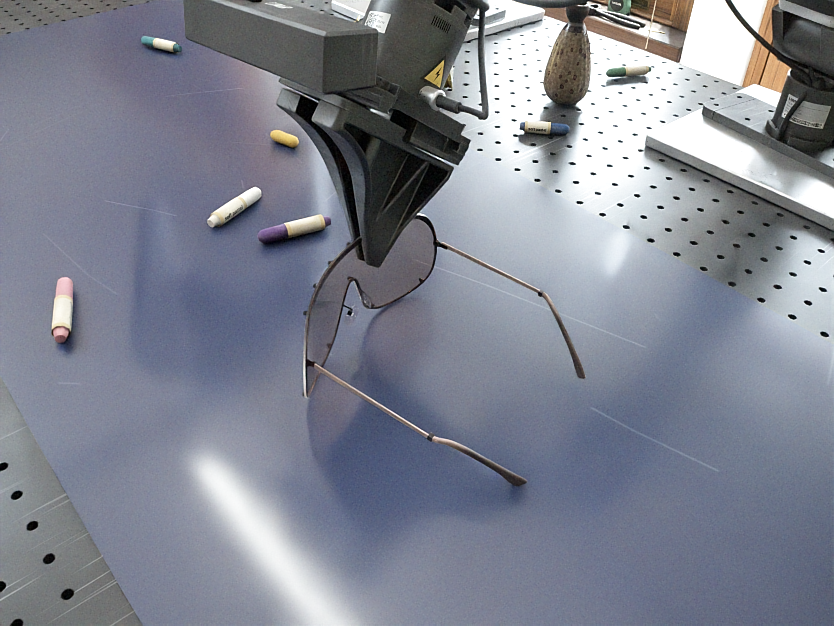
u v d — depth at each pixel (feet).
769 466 1.340
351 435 1.382
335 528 1.223
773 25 2.055
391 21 1.241
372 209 1.416
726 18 6.109
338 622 1.095
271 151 2.254
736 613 1.114
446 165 1.415
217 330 1.605
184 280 1.741
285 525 1.225
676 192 2.126
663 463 1.343
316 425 1.399
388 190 1.420
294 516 1.240
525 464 1.336
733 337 1.621
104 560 1.171
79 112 2.457
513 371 1.524
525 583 1.152
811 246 1.924
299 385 1.480
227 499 1.263
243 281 1.743
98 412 1.411
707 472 1.328
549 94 2.551
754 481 1.313
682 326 1.647
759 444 1.381
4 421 1.394
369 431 1.390
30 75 2.709
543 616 1.109
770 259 1.872
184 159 2.206
